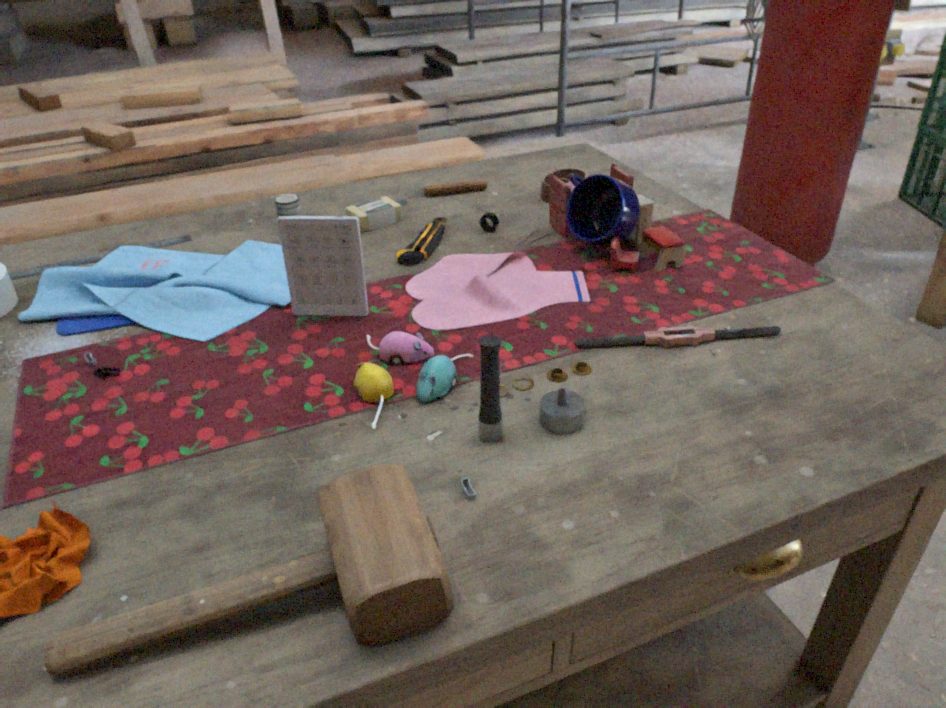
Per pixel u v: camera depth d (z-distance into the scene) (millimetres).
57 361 968
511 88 3995
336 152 3287
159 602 614
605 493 745
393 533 616
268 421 853
